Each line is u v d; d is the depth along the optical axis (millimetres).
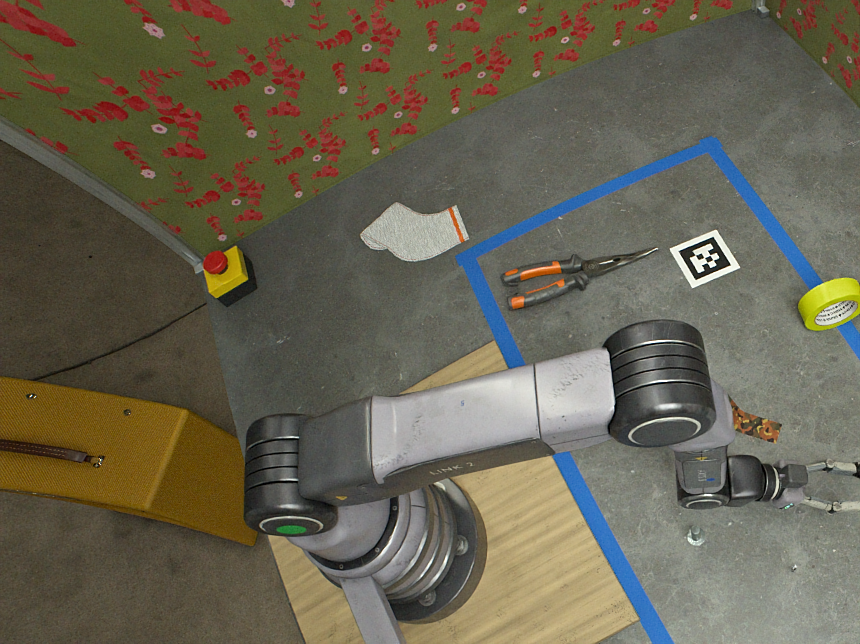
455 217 1071
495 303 1031
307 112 923
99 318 1753
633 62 1203
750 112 1177
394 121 1051
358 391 974
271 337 989
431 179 1096
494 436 528
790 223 1108
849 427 1012
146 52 754
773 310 1058
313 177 1039
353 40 868
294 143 955
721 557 945
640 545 941
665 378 524
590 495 956
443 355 1001
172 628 1507
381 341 1000
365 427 527
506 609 885
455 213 1073
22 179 1878
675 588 928
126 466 1221
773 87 1201
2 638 1475
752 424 1002
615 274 1058
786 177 1136
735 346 1036
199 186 913
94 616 1500
